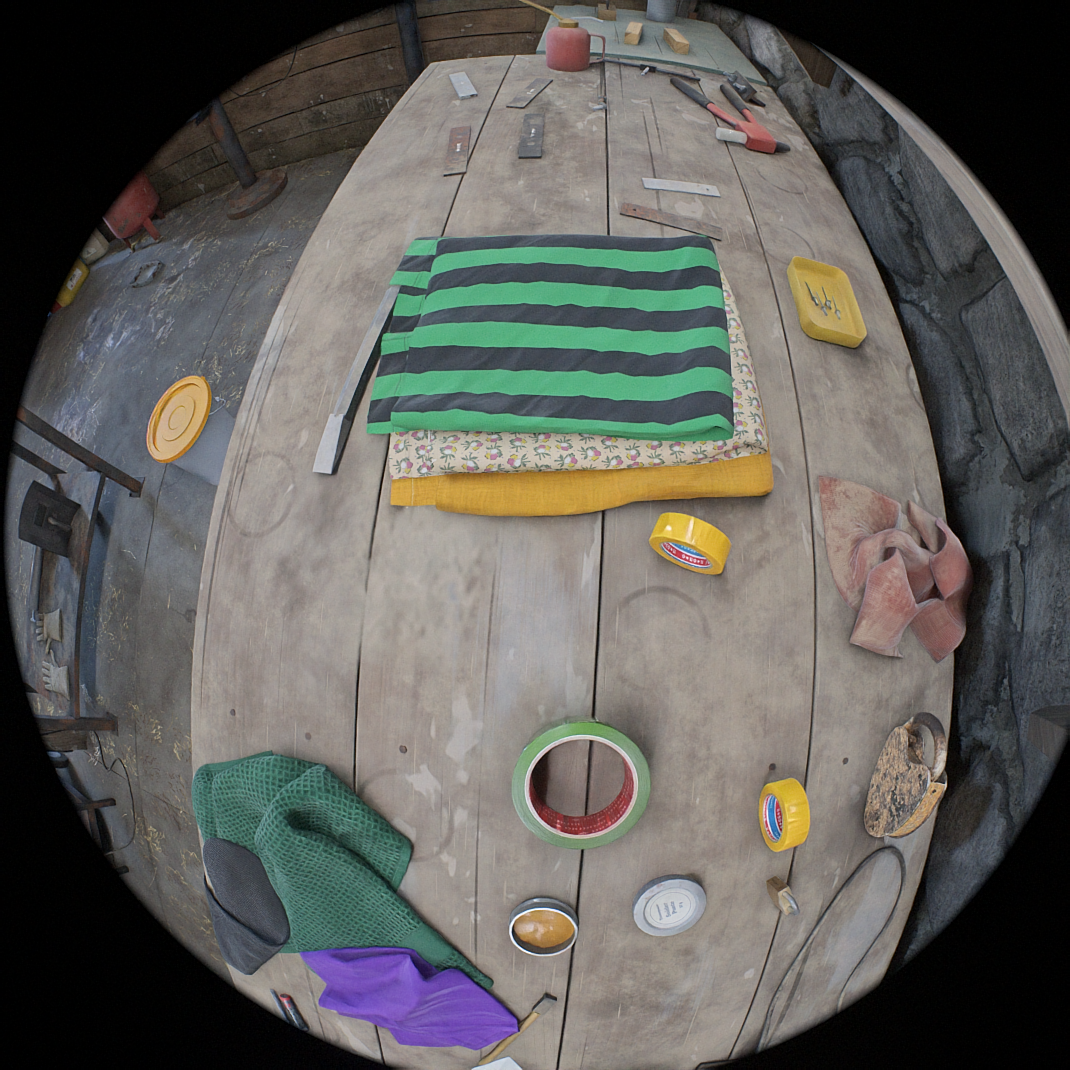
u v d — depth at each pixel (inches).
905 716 13.98
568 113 22.25
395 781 13.73
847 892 12.27
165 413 44.18
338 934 11.36
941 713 13.90
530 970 11.92
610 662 14.71
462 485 15.28
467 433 15.72
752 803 13.49
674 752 14.00
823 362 17.45
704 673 14.60
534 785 13.77
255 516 15.84
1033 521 11.11
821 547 15.56
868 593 13.95
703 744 14.04
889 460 16.42
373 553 15.53
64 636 39.41
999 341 11.68
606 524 15.77
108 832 40.14
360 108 62.22
